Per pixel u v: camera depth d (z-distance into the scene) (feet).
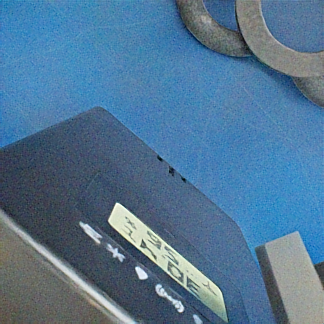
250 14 0.504
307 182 0.587
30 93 0.579
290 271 0.232
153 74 0.574
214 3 0.564
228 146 0.583
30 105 0.581
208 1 0.563
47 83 0.577
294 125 0.579
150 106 0.578
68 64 0.574
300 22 0.565
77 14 0.567
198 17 0.517
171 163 0.586
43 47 0.572
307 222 0.593
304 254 0.237
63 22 0.569
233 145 0.582
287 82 0.573
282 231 0.595
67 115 0.581
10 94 0.580
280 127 0.579
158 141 0.583
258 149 0.583
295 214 0.592
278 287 0.227
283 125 0.579
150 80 0.575
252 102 0.576
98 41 0.571
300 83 0.528
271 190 0.588
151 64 0.573
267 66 0.518
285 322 0.209
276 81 0.573
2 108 0.582
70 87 0.577
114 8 0.566
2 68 0.576
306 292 0.218
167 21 0.567
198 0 0.516
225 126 0.580
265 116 0.578
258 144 0.582
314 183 0.587
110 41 0.570
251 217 0.593
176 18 0.566
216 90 0.575
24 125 0.584
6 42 0.573
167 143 0.583
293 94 0.575
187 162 0.585
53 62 0.574
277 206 0.591
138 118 0.580
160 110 0.579
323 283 0.237
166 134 0.582
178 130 0.581
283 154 0.583
